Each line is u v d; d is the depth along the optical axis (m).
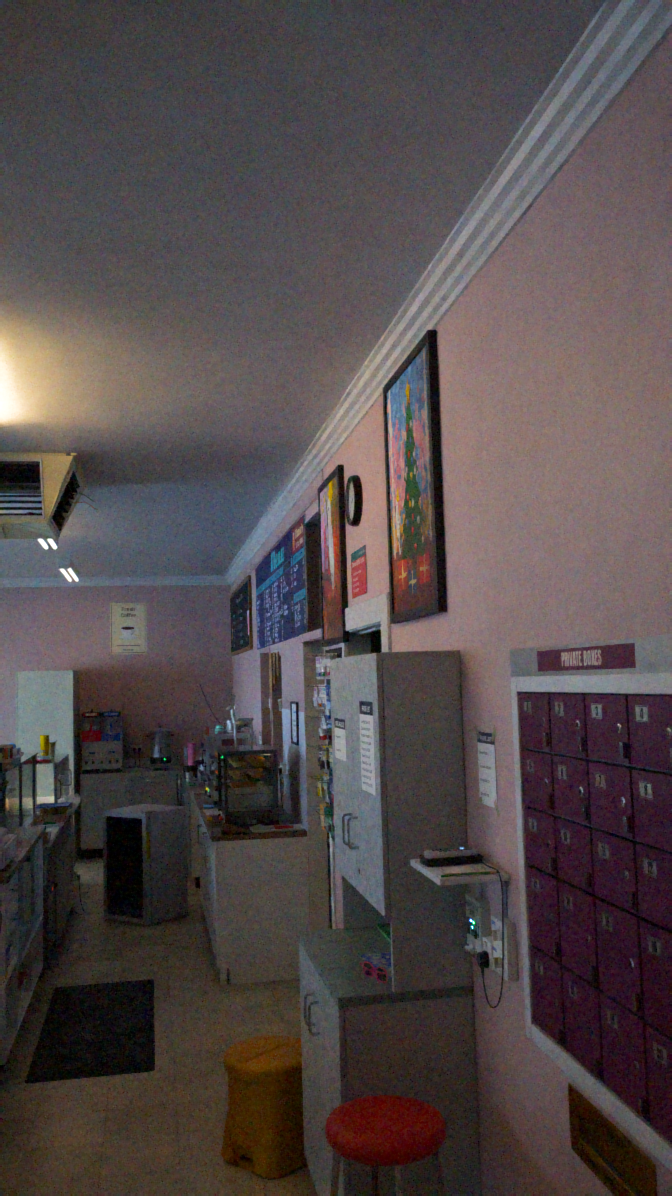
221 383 4.160
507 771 2.682
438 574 3.207
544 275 2.384
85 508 6.981
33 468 5.337
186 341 3.638
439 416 3.254
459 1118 2.954
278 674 7.352
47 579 11.260
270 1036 4.014
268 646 8.041
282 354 3.814
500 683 2.725
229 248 2.870
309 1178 3.649
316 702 5.228
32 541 8.474
